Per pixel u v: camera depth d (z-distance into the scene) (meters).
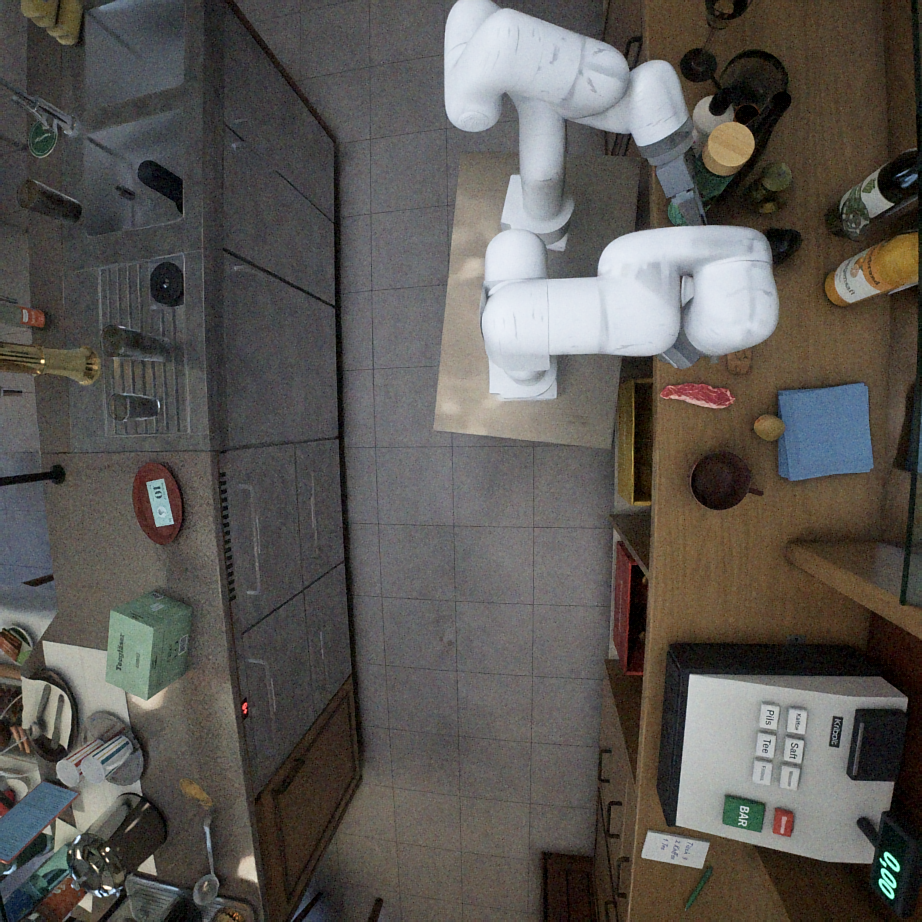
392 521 1.944
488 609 1.909
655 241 0.417
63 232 1.077
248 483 1.237
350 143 1.824
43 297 1.105
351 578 2.002
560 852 1.963
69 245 1.076
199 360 1.037
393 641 1.997
